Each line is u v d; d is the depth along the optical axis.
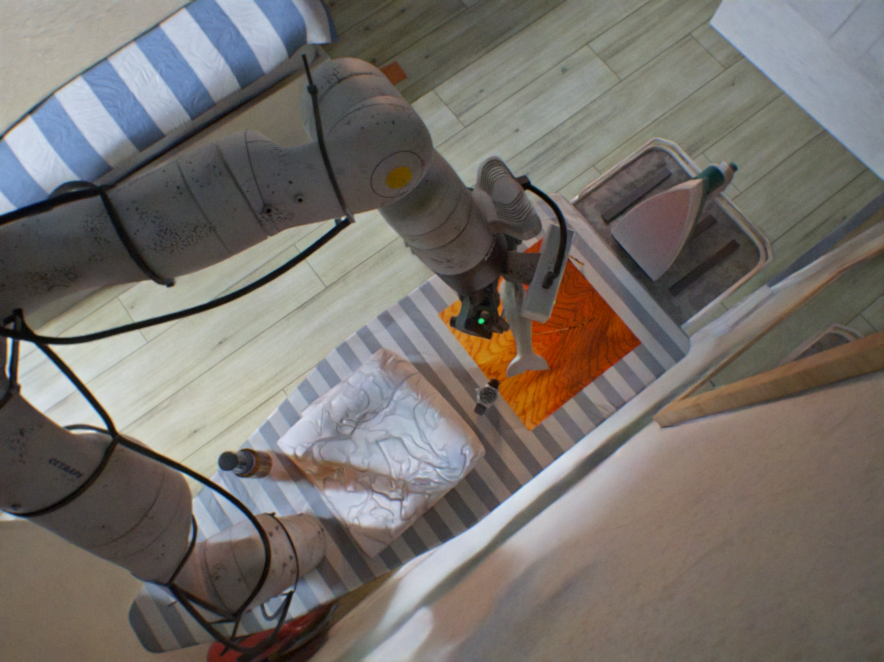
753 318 1.373
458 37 2.255
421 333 1.063
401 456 0.973
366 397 0.971
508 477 1.002
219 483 1.001
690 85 2.203
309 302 2.002
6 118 1.553
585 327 1.065
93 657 1.183
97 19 1.629
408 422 0.968
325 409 0.979
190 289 2.013
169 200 0.374
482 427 1.023
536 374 1.044
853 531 0.296
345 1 2.294
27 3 1.641
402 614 1.083
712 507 0.460
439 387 1.040
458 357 1.053
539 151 2.138
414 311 1.073
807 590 0.278
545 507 1.024
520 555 0.809
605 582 0.478
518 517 1.145
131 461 0.489
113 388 1.932
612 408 1.030
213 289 2.013
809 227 2.065
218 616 0.661
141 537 0.512
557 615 0.488
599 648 0.377
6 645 1.018
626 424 1.256
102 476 0.460
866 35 1.845
